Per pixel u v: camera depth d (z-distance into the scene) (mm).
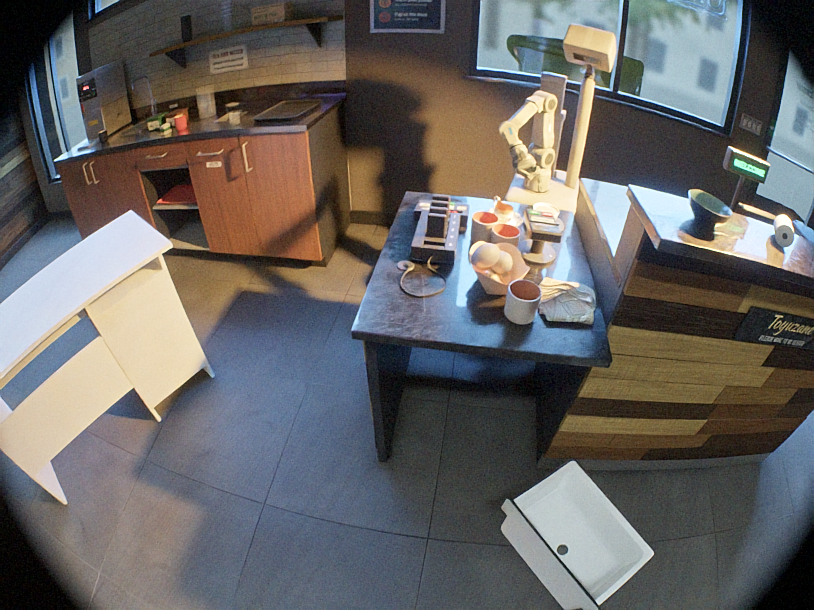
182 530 1186
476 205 1408
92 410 1200
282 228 2146
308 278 2309
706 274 785
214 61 2031
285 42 1944
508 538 1220
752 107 1622
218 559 1127
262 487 1376
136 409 1573
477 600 1080
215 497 1317
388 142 2343
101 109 1935
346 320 2064
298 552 1195
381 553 1215
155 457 1406
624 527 1093
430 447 1545
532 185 1532
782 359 901
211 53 1991
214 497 1316
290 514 1304
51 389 1006
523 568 1162
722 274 775
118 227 1337
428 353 1911
